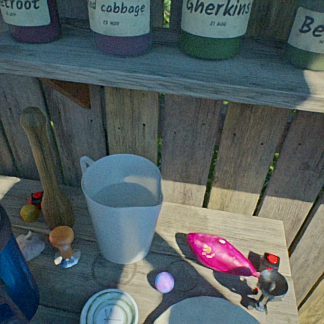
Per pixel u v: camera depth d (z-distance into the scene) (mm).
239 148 648
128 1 346
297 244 817
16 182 769
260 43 464
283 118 585
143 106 625
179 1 487
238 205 759
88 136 703
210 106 597
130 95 614
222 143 648
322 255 827
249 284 587
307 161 639
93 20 372
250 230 687
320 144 607
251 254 639
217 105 593
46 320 519
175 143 671
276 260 586
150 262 614
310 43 365
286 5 464
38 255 614
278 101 349
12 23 394
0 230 389
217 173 704
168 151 689
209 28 366
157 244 647
